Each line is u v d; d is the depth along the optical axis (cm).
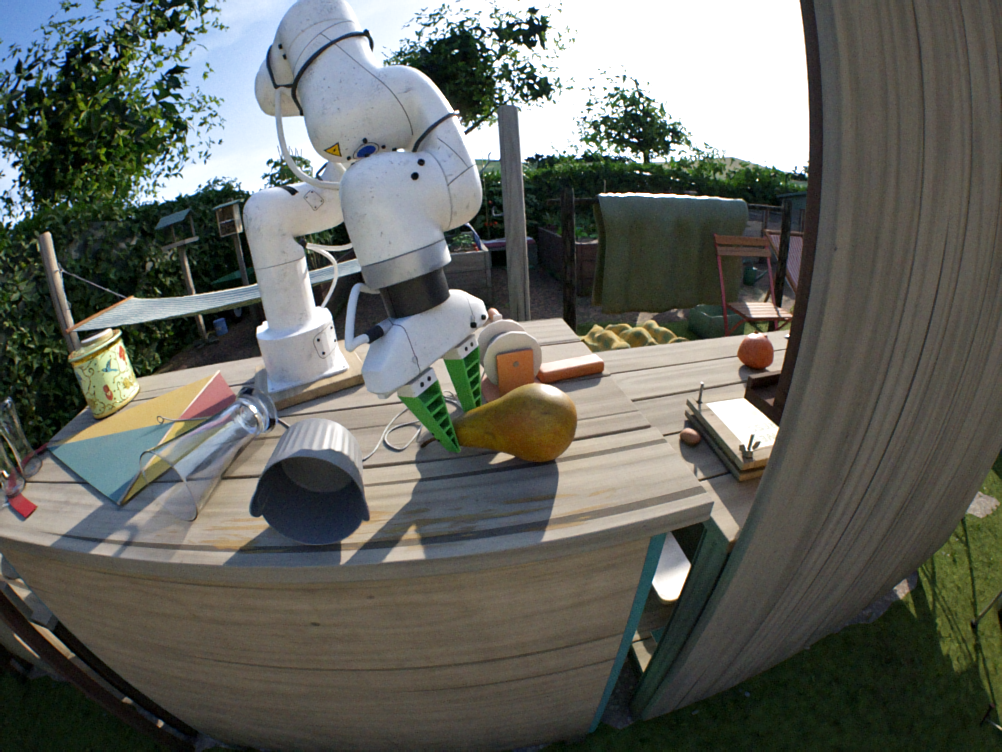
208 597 31.0
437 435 37.7
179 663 37.7
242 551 28.6
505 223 211.6
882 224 22.1
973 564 76.2
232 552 28.3
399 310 32.3
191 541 28.8
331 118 26.4
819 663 74.8
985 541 81.0
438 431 36.8
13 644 42.6
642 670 71.7
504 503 34.1
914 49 15.2
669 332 285.0
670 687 54.6
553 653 42.7
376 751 58.9
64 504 30.2
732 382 73.6
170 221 303.4
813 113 21.1
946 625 63.8
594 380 53.3
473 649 39.5
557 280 478.7
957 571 77.9
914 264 24.3
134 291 295.8
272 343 51.0
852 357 27.2
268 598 31.7
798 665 76.8
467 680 43.5
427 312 33.3
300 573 28.0
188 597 30.9
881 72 16.5
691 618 51.2
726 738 65.0
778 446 31.5
